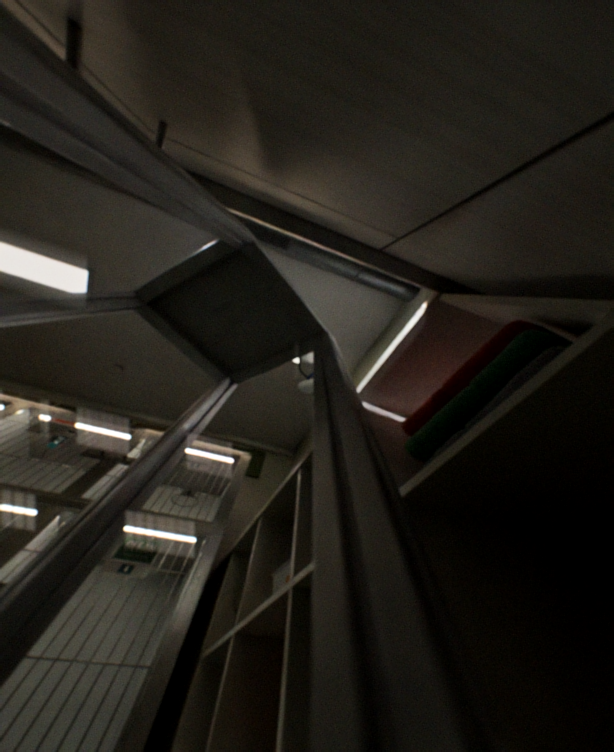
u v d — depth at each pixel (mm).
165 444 378
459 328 621
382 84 151
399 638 76
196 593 1012
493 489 365
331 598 93
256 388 2580
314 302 2129
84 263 1974
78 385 2563
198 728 720
